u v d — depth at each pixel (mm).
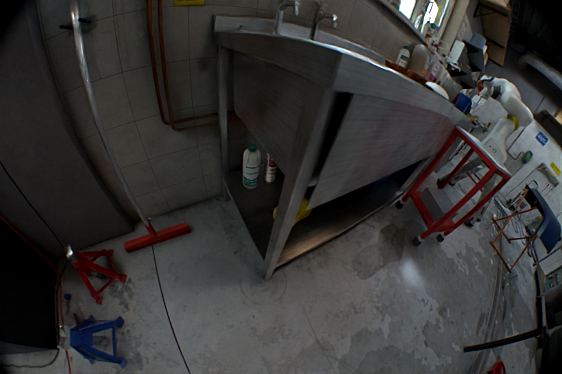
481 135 2660
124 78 403
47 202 398
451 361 538
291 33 564
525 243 1450
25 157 246
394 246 1077
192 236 913
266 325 693
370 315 766
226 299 741
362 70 167
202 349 570
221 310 703
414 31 727
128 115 503
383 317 759
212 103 674
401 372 548
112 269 674
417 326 718
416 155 589
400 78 204
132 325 543
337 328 715
